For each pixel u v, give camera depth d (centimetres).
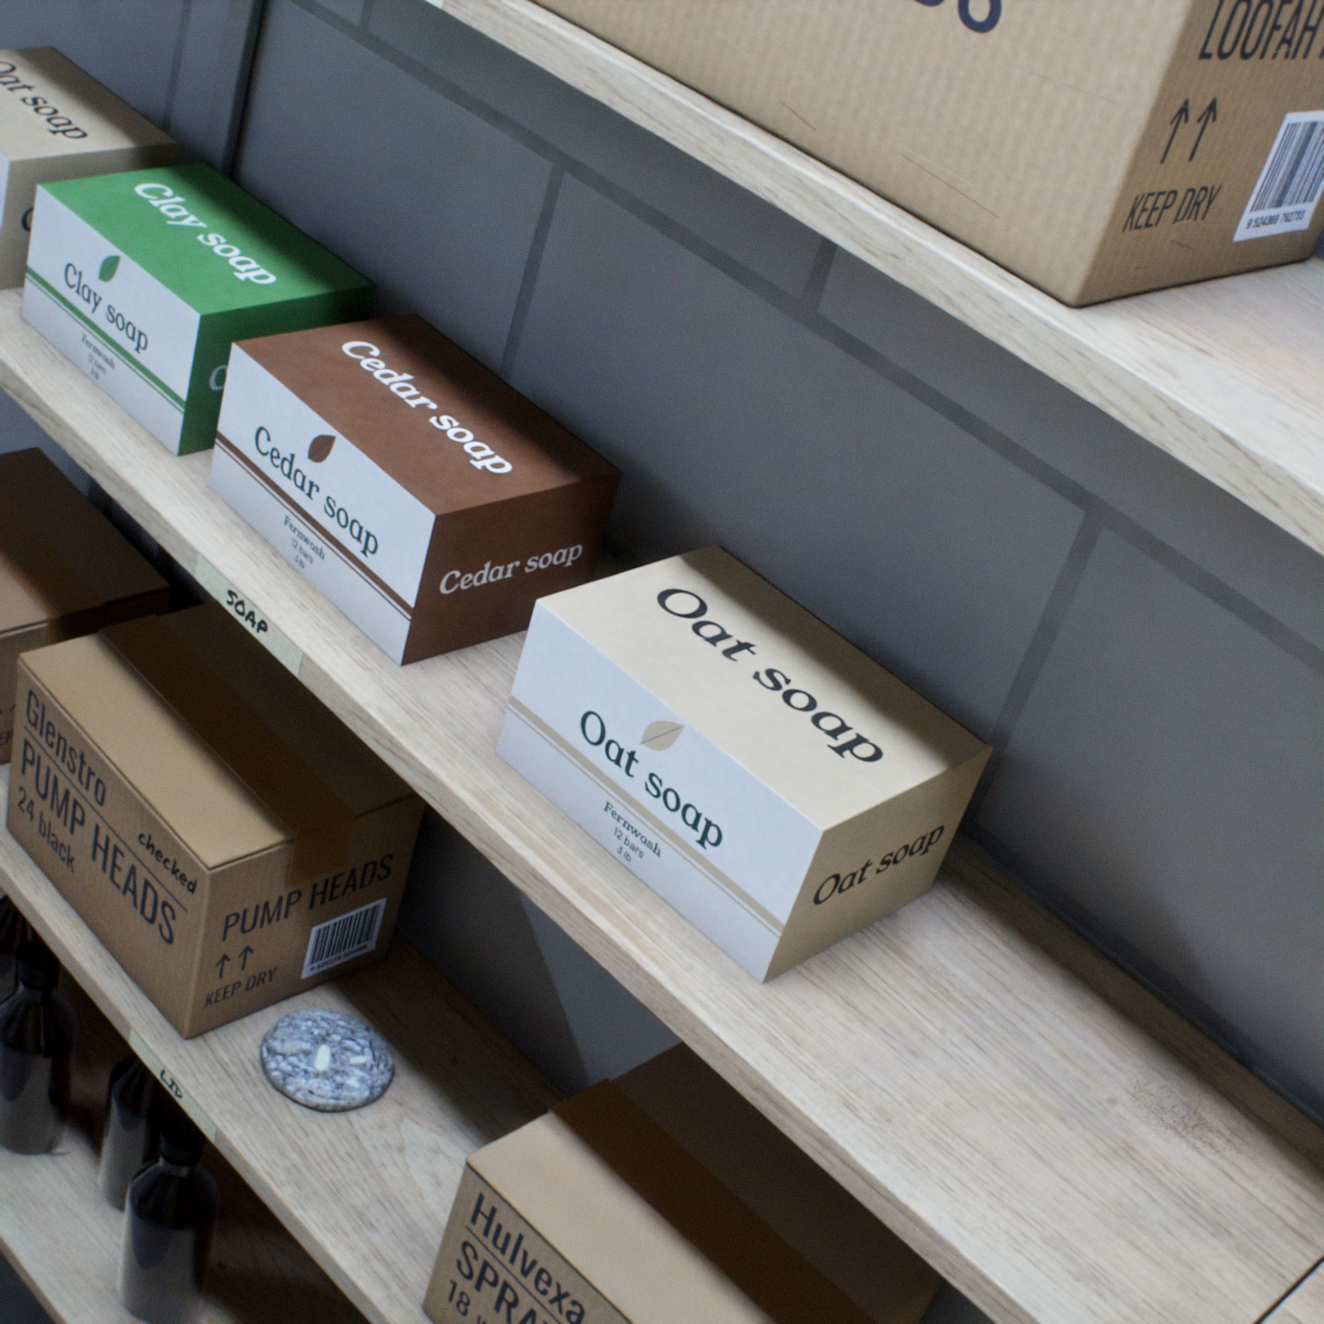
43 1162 166.7
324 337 113.3
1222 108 69.2
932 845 98.4
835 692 97.0
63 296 121.6
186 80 140.8
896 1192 84.2
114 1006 131.4
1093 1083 93.1
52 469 158.2
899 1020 93.3
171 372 115.2
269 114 134.8
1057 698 101.3
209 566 109.3
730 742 91.4
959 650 105.0
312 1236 120.5
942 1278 111.7
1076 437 96.7
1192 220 72.7
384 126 126.7
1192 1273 84.3
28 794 137.5
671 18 78.3
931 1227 83.1
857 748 93.6
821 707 95.7
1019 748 103.8
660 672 94.5
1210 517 92.6
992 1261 82.2
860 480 106.8
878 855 94.0
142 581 149.0
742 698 94.5
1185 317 72.5
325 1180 124.2
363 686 103.6
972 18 68.9
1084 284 69.2
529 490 105.1
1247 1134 92.7
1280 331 74.4
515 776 100.8
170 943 127.9
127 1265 153.5
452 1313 115.3
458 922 141.8
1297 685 91.4
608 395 118.5
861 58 72.6
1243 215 75.7
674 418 115.2
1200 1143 91.4
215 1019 131.5
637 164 112.3
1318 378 71.4
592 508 109.4
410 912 145.7
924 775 93.3
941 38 70.0
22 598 143.3
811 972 94.5
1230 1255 85.7
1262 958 96.2
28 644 142.4
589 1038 134.7
